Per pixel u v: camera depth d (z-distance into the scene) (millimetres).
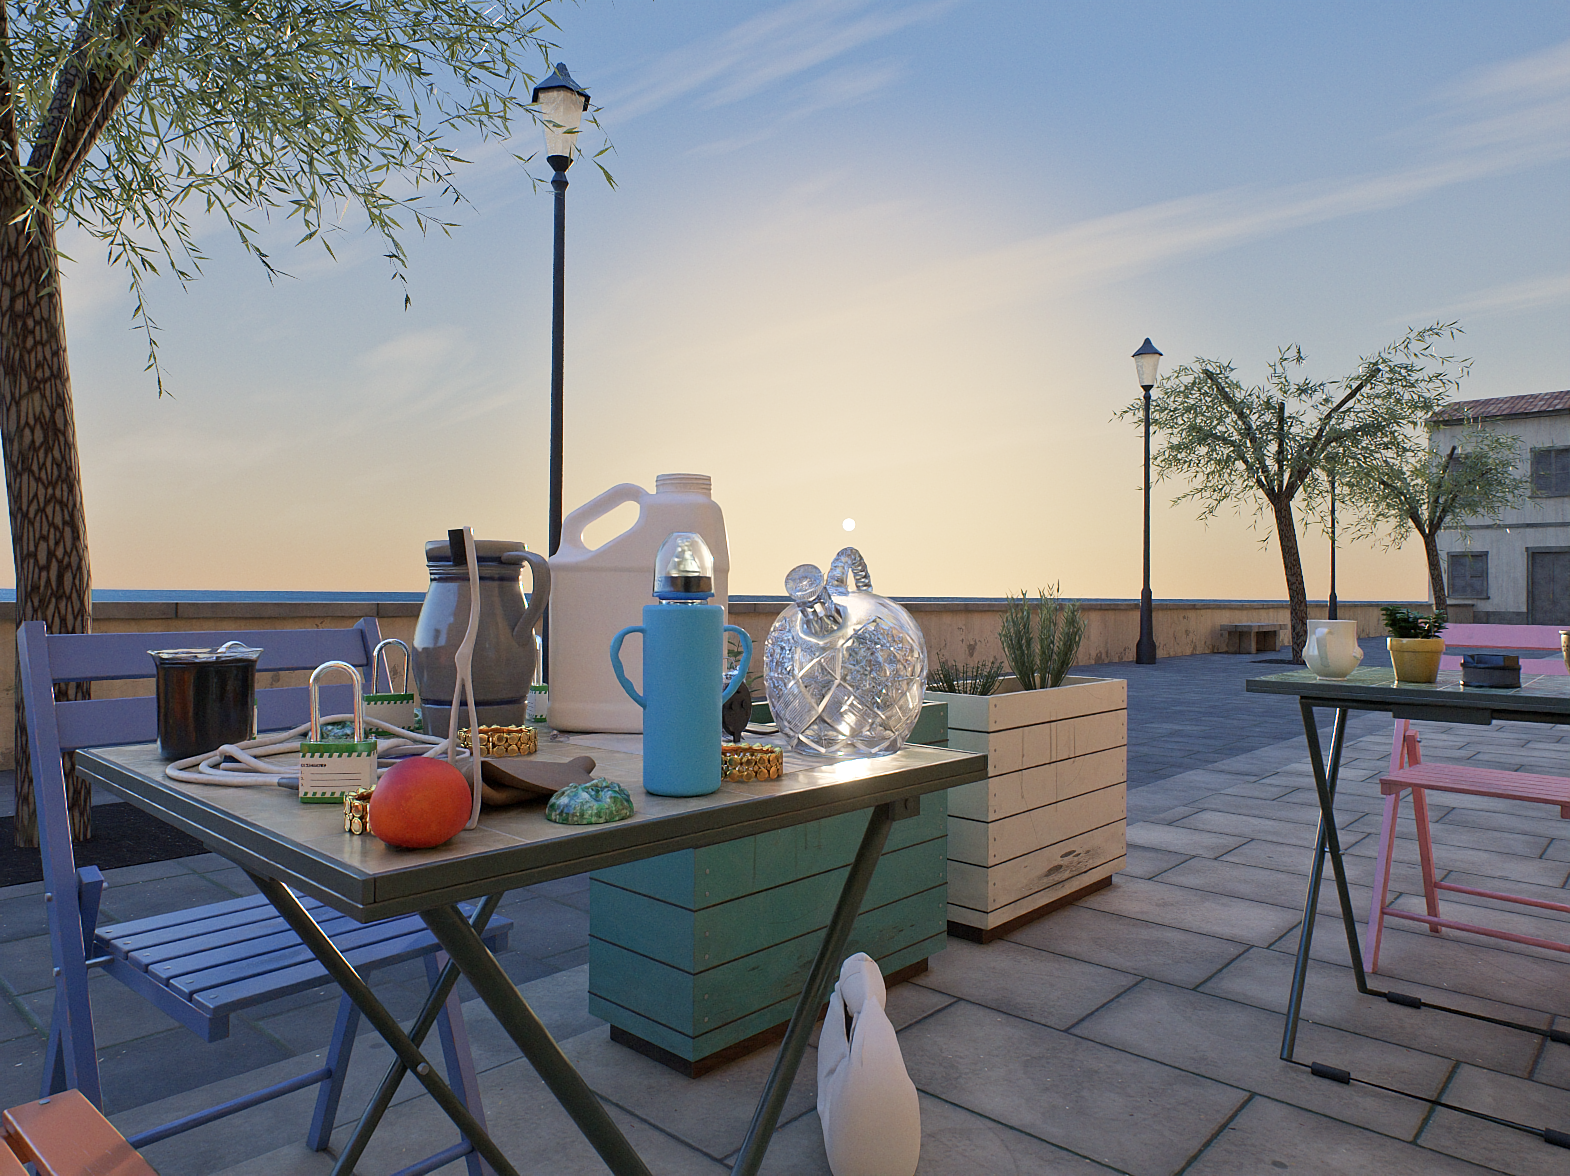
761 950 1898
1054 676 3015
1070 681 3185
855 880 894
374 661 1050
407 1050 1075
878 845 910
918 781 876
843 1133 1433
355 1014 1520
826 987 857
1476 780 2284
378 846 593
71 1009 1098
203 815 694
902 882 2229
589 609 1077
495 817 672
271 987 1030
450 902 560
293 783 744
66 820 1168
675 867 1810
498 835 622
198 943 1156
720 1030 1820
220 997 1004
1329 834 2031
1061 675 3033
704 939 1792
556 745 990
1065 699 2791
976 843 2515
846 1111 1433
